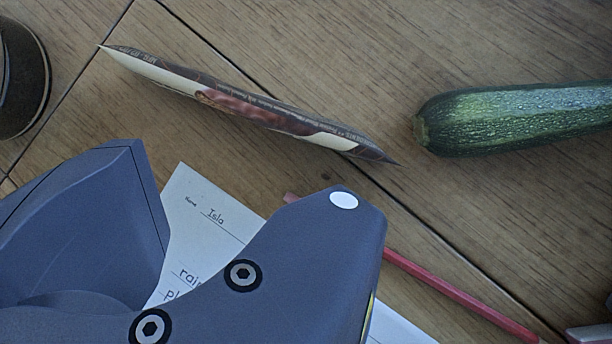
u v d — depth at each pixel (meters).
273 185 0.245
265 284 0.073
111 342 0.066
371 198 0.230
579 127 0.179
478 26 0.214
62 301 0.089
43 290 0.104
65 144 0.285
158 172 0.265
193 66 0.258
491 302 0.214
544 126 0.179
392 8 0.225
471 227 0.216
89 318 0.070
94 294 0.090
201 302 0.070
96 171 0.118
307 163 0.239
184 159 0.260
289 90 0.241
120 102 0.272
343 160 0.234
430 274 0.217
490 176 0.214
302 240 0.084
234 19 0.250
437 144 0.193
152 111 0.266
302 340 0.063
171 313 0.069
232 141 0.252
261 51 0.246
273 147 0.245
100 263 0.128
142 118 0.268
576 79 0.203
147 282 0.154
